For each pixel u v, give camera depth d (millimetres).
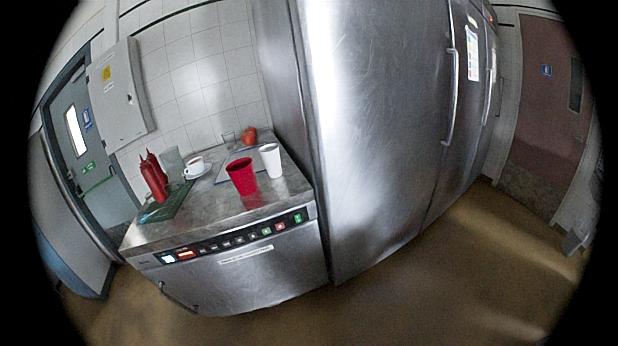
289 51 371
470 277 712
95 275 489
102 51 335
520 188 970
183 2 530
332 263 702
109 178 726
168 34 601
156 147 877
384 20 325
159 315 638
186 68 775
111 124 545
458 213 1232
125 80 504
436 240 1080
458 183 1046
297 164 707
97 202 734
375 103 428
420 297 751
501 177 1221
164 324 588
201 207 448
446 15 376
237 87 983
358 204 575
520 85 708
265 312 826
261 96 1077
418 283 838
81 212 550
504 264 632
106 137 547
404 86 443
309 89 349
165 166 959
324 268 687
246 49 891
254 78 1003
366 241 725
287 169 583
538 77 463
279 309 846
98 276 526
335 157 451
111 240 897
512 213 949
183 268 398
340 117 406
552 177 538
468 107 685
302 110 428
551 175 551
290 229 504
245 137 841
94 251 620
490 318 394
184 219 403
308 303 875
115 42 364
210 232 391
